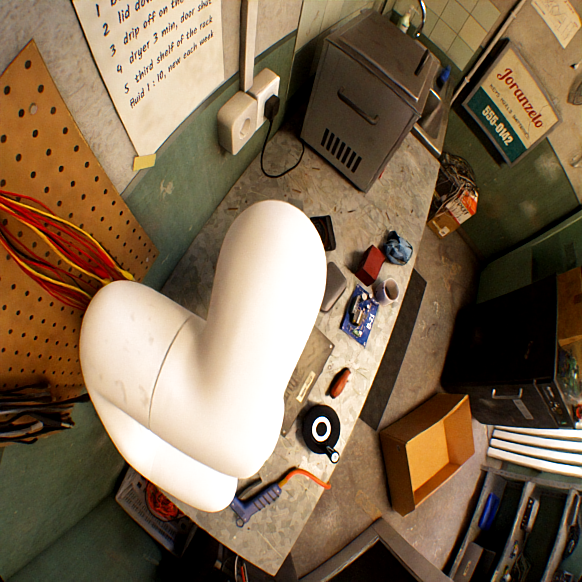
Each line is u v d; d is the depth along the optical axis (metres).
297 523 0.486
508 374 0.980
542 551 0.666
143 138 0.279
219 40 0.296
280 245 0.128
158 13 0.183
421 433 1.139
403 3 1.019
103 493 0.709
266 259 0.126
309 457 0.532
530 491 0.952
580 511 0.530
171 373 0.126
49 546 0.331
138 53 0.195
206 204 0.572
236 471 0.131
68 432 0.363
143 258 0.403
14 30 0.057
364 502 1.272
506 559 0.803
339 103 0.552
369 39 0.462
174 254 0.543
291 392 0.498
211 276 0.588
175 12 0.201
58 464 0.344
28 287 0.175
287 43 0.470
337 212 0.703
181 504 0.447
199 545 0.948
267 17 0.355
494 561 1.005
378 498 1.291
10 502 0.176
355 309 0.634
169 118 0.305
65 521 0.424
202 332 0.145
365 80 0.465
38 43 0.087
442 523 1.302
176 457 0.248
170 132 0.324
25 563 0.201
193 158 0.422
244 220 0.138
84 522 0.546
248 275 0.125
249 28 0.317
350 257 0.676
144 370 0.123
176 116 0.316
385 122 0.510
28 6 0.057
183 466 0.246
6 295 0.144
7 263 0.137
